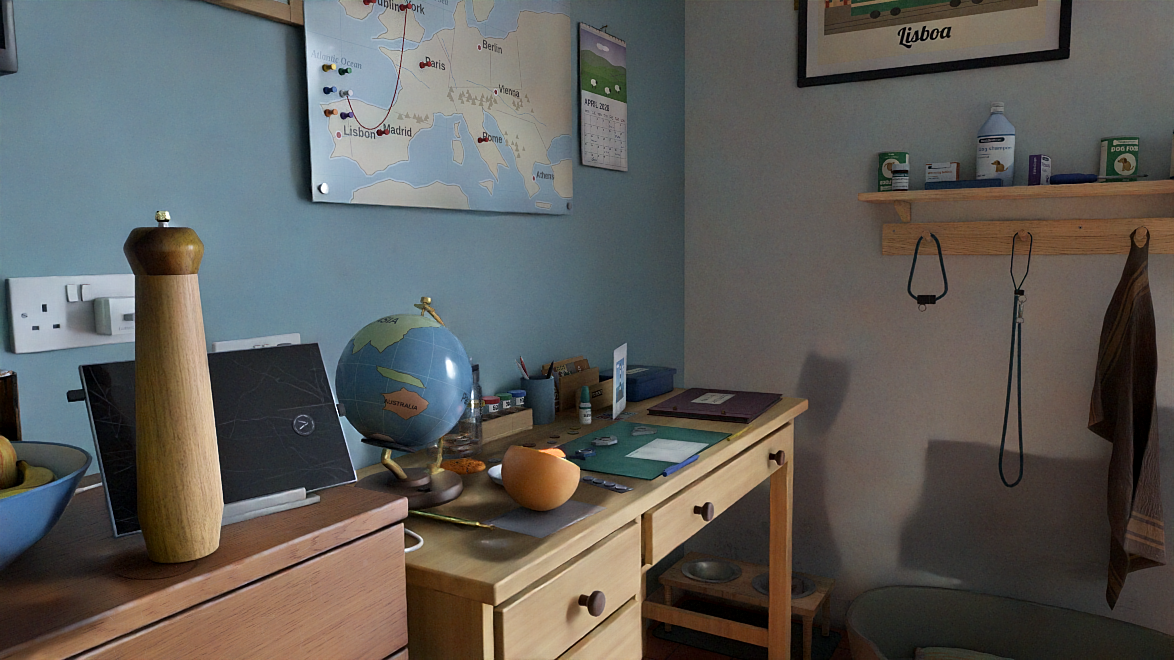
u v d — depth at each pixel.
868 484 2.307
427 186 1.472
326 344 1.318
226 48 1.141
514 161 1.697
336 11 1.275
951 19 2.079
